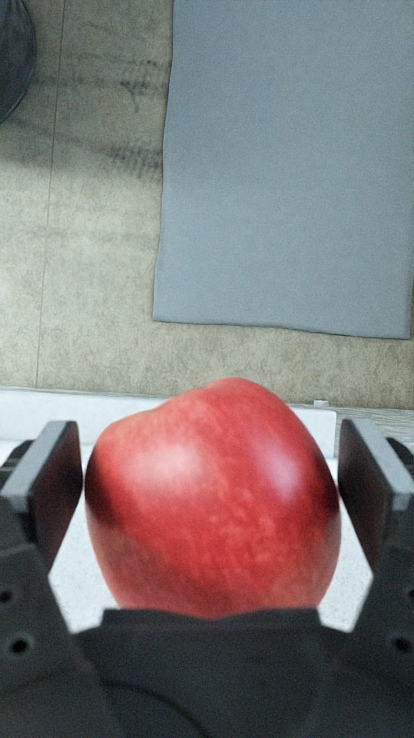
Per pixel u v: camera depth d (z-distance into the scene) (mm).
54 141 1225
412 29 1242
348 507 130
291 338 1238
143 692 62
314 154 1237
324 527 121
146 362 1227
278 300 1228
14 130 1222
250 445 119
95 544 130
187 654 67
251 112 1233
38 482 106
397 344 1245
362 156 1239
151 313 1229
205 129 1226
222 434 119
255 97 1234
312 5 1240
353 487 126
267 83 1235
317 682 63
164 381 1228
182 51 1225
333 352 1240
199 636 69
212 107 1228
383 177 1237
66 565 377
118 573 124
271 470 117
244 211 1231
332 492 129
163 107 1233
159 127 1232
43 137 1224
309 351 1239
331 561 123
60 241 1224
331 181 1238
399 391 1244
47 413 394
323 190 1237
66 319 1223
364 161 1239
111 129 1229
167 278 1220
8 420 393
